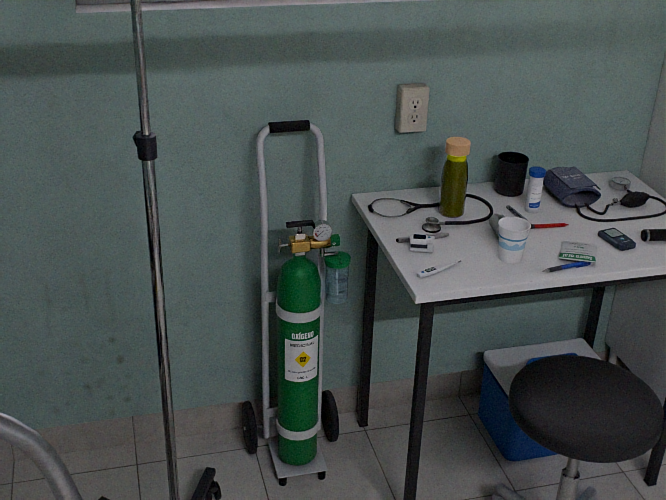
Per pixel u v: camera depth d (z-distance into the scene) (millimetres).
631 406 1961
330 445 2621
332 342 2610
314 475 2510
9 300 2286
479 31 2258
